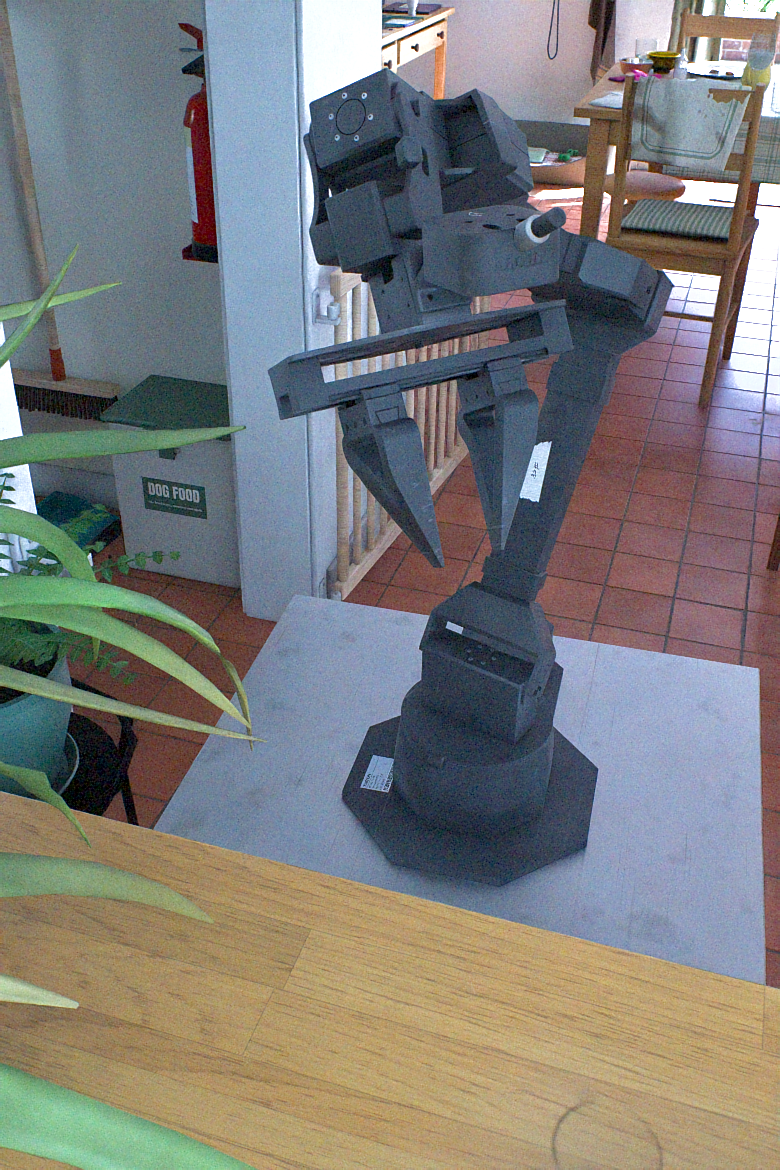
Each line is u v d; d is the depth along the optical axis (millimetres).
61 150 2356
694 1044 569
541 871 880
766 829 1935
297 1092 543
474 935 623
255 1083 547
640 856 895
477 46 5783
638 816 931
